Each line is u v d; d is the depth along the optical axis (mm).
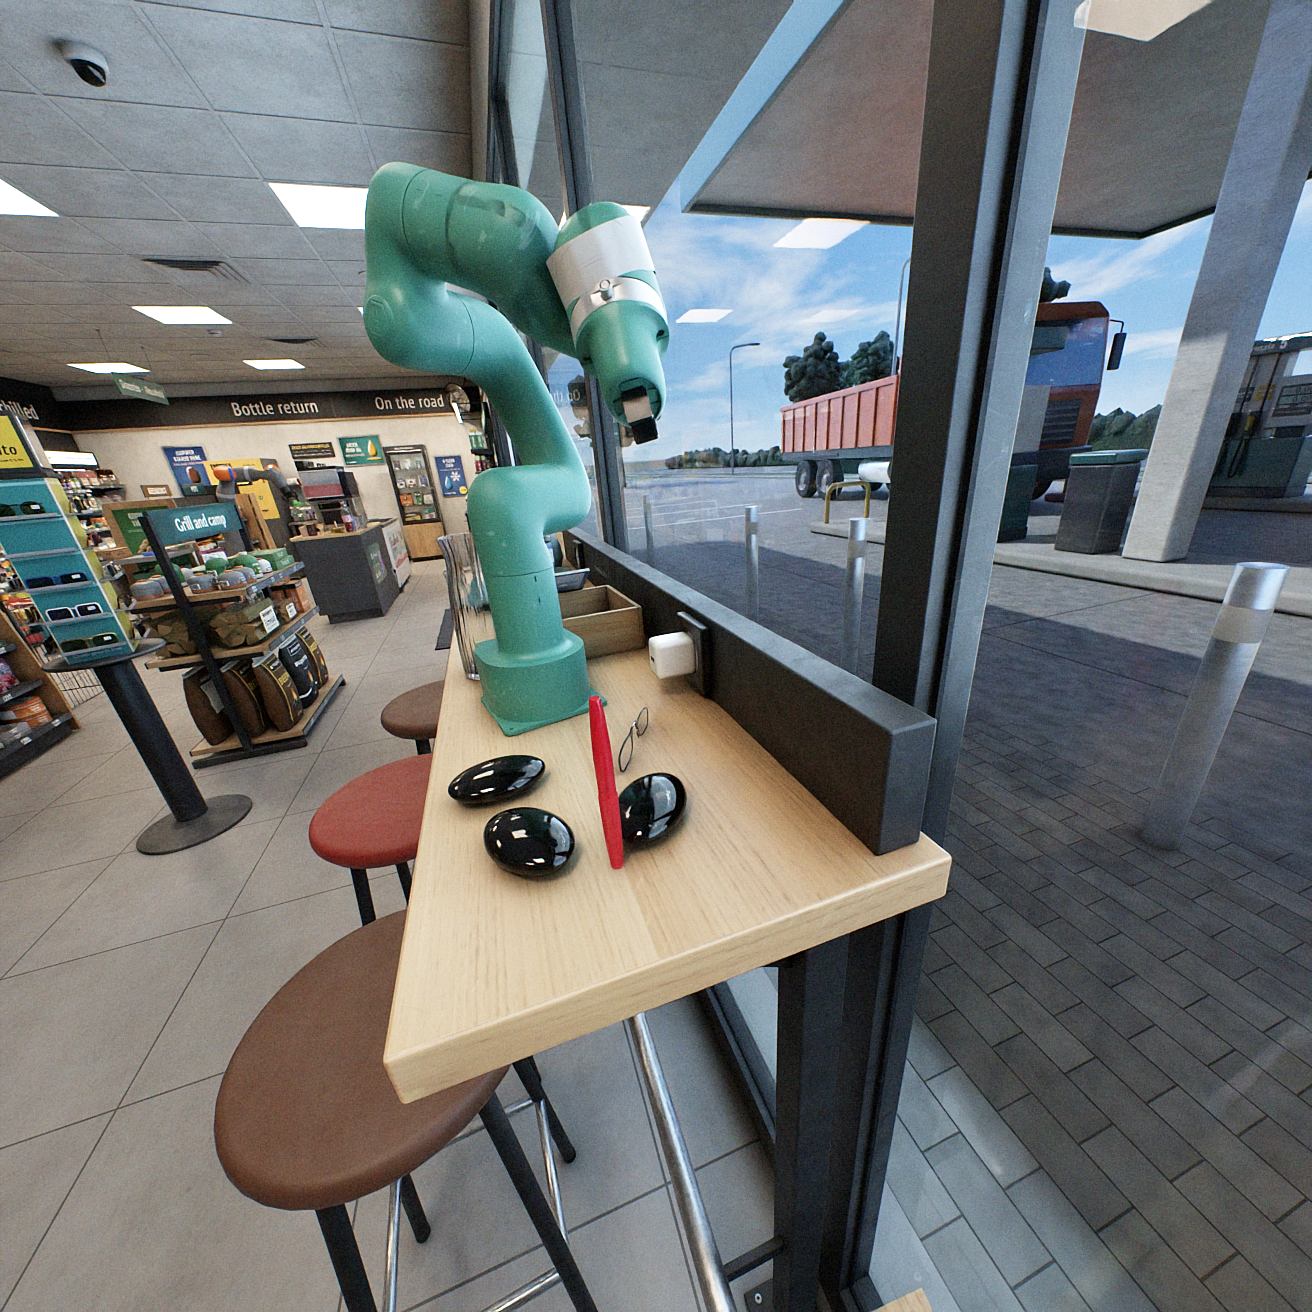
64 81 2064
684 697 647
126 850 2145
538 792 480
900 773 349
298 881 1900
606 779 348
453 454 9012
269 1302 918
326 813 992
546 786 488
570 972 306
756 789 459
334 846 902
